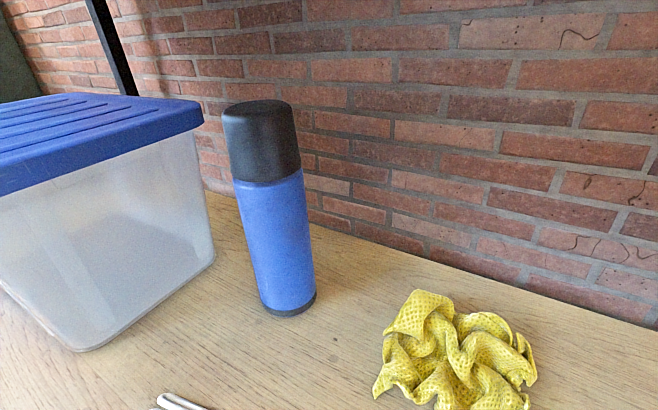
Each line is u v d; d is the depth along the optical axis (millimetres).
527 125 409
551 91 379
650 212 382
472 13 386
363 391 326
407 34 434
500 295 423
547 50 364
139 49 779
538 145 411
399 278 463
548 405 303
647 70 326
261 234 344
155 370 361
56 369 371
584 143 383
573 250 447
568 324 378
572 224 433
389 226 613
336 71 518
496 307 406
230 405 322
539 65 372
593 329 370
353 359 358
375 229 633
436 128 473
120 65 723
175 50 707
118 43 709
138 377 355
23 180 268
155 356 377
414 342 346
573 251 447
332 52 509
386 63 468
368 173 579
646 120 344
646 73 328
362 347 370
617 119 357
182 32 674
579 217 424
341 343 377
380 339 378
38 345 402
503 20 371
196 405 317
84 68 977
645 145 356
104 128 352
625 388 312
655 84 328
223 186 857
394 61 463
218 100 712
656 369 326
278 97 614
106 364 372
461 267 562
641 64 327
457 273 464
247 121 283
